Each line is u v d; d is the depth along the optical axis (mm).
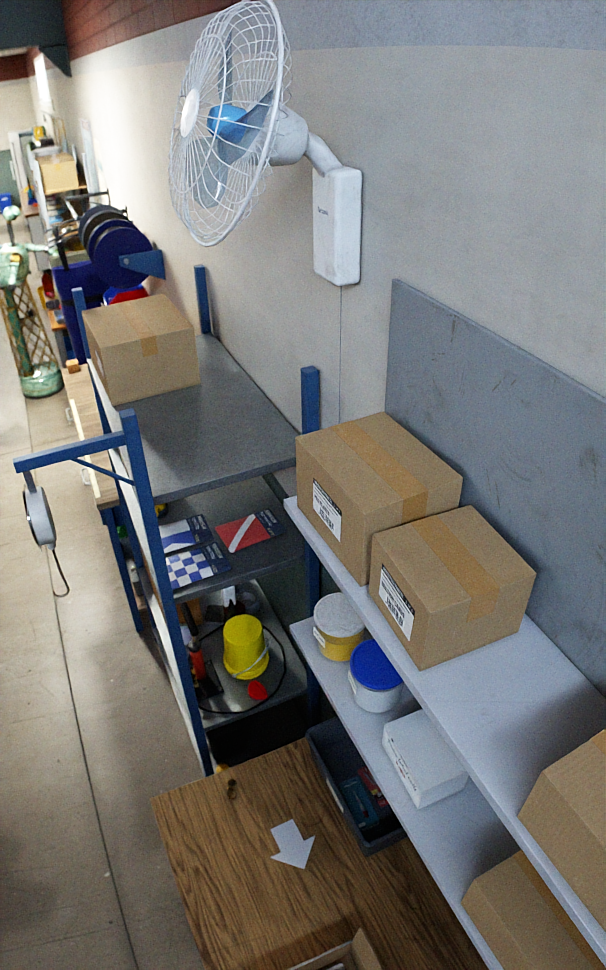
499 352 857
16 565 3637
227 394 1943
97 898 2097
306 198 1324
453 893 926
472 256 873
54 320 4640
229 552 1886
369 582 988
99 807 2411
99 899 2095
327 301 1367
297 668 2345
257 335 1886
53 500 4159
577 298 712
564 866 611
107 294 3639
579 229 678
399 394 1154
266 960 1280
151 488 1554
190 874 1458
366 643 1252
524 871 844
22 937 1956
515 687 838
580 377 742
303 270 1442
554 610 880
